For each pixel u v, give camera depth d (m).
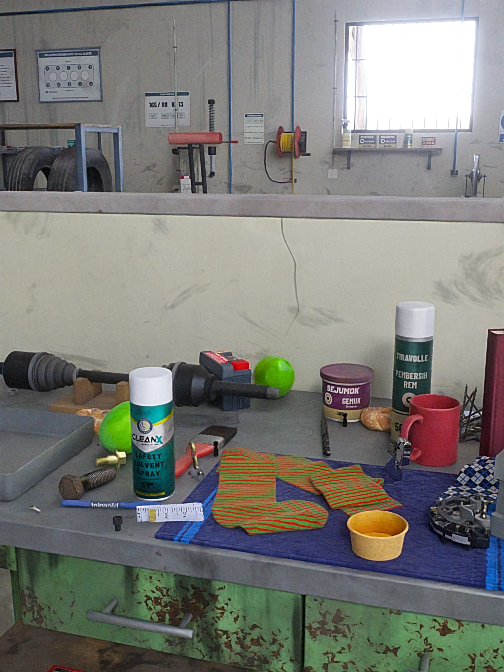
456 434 1.234
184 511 1.043
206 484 1.162
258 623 1.000
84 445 1.306
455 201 1.463
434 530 1.018
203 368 1.442
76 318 1.758
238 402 1.505
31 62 8.124
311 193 7.576
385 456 1.276
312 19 7.204
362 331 1.570
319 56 7.261
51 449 1.199
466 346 1.516
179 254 1.649
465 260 1.480
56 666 1.734
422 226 1.489
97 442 1.341
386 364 1.571
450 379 1.540
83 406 1.474
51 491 1.148
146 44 7.720
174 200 1.625
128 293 1.705
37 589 1.095
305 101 7.393
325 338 1.597
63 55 7.994
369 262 1.535
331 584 0.934
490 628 0.908
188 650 1.042
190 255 1.642
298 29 7.261
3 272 1.787
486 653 0.917
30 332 1.802
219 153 7.755
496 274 1.469
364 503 1.078
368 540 0.935
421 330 1.270
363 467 1.222
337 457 1.273
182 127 7.806
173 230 1.641
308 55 7.288
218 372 1.491
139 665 1.756
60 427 1.357
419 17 6.932
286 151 7.365
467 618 0.892
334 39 7.187
